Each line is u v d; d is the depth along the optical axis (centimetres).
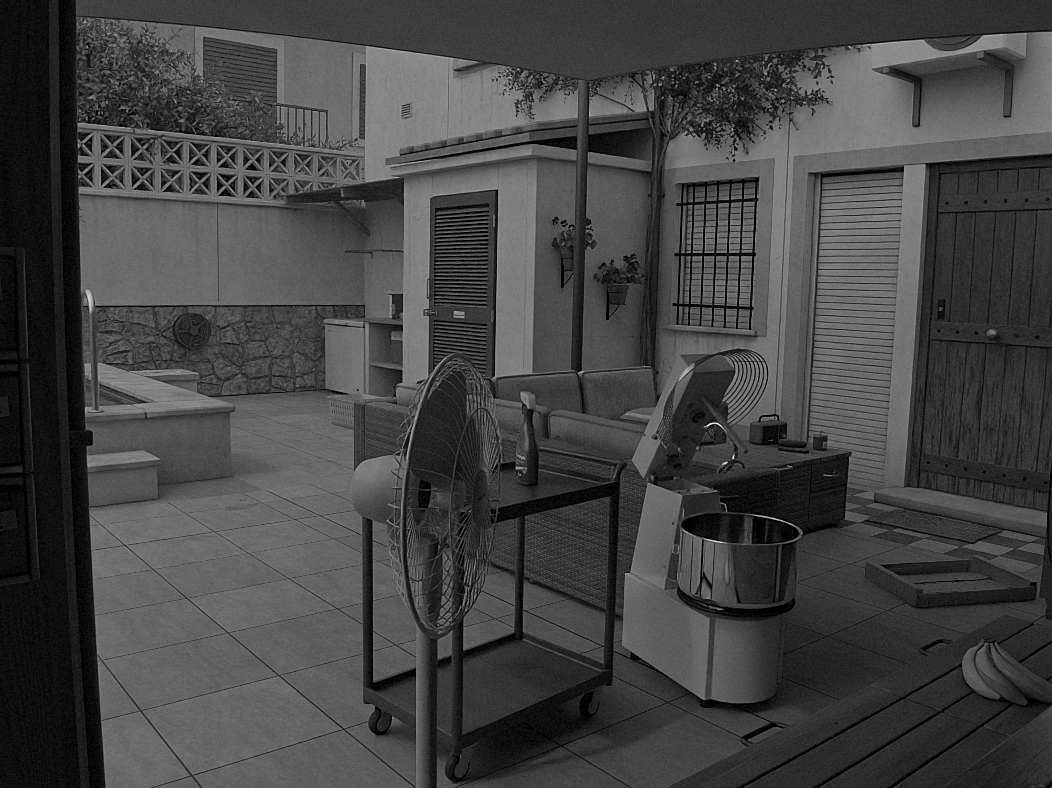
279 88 1437.6
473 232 709.6
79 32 1011.2
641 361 718.2
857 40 371.4
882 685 194.9
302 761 243.3
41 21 59.5
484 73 882.3
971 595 376.0
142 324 927.7
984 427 535.7
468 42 421.9
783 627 287.9
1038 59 490.3
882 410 590.1
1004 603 378.0
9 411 56.7
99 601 358.5
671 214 707.6
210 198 956.2
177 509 505.8
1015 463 522.4
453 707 229.2
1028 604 376.8
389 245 1039.2
